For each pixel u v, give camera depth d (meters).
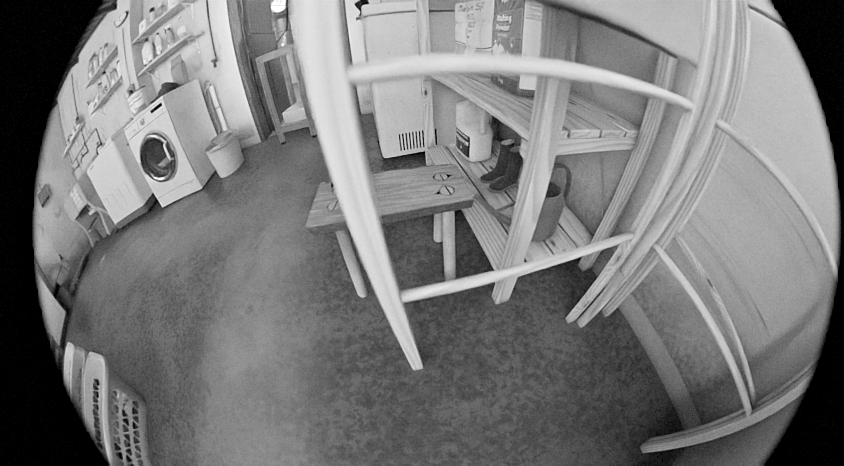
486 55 0.143
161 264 0.823
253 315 0.682
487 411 0.497
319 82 0.127
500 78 0.597
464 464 0.400
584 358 0.565
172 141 1.007
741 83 0.122
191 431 0.319
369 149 1.491
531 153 0.385
